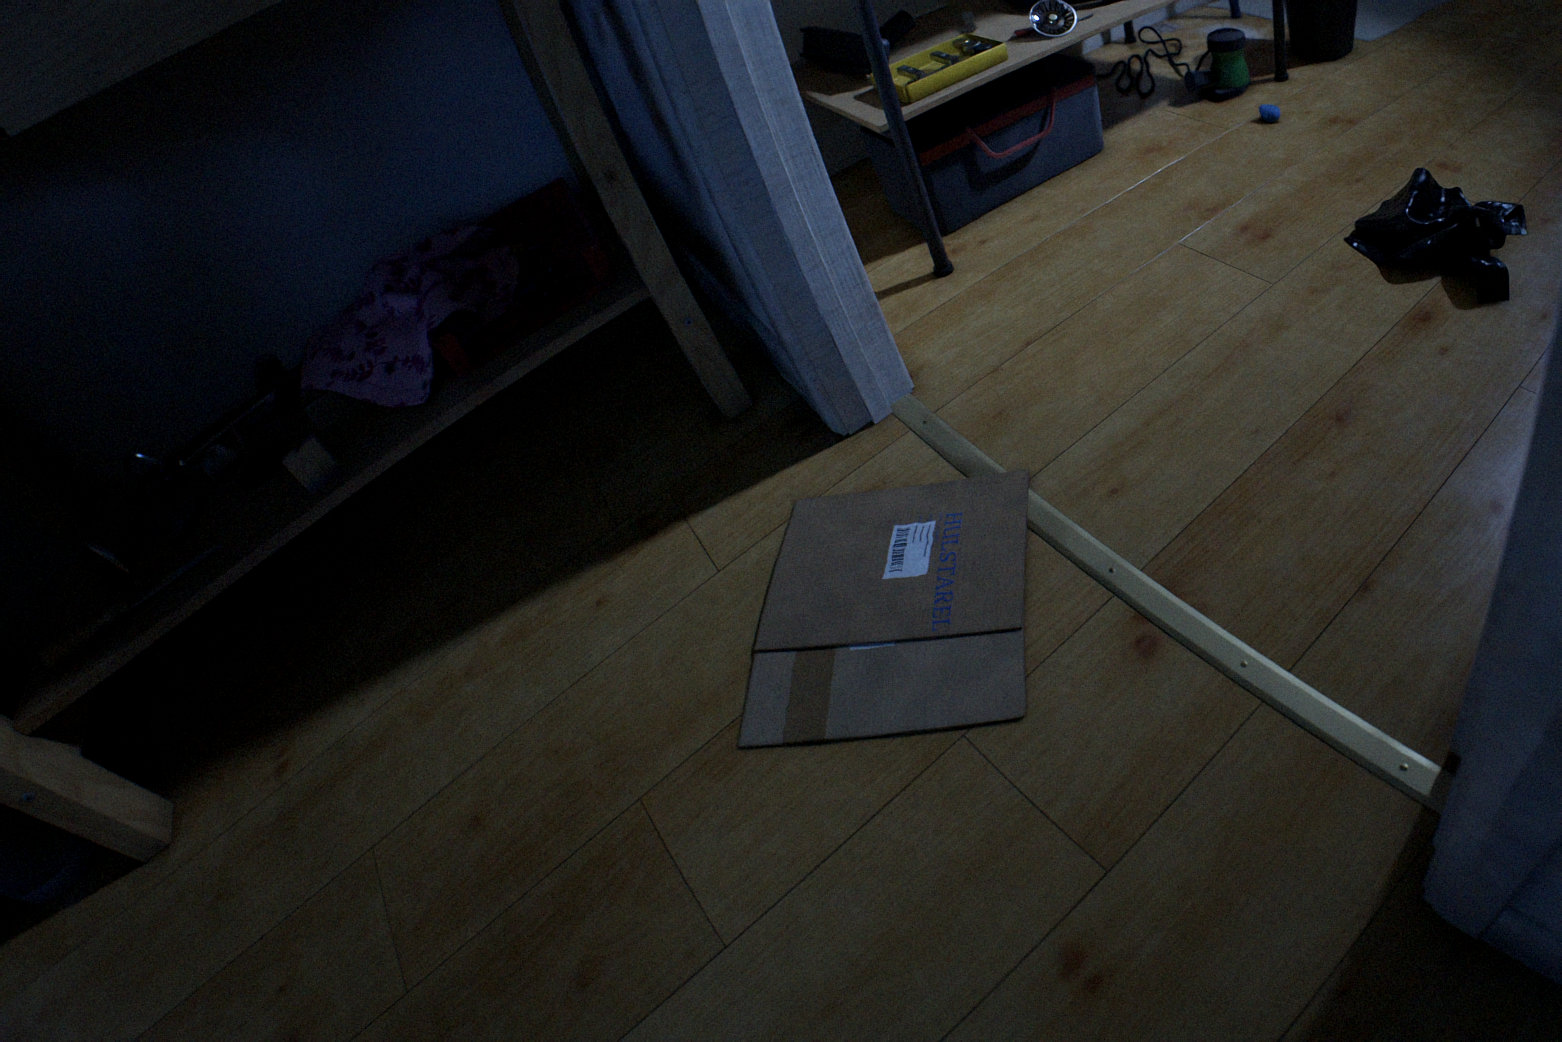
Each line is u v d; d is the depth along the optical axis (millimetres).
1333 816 618
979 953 520
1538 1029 471
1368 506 878
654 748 628
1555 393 372
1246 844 600
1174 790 638
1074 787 638
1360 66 1821
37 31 254
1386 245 1254
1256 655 740
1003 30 1370
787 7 1340
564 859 523
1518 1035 469
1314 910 556
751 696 682
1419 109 1637
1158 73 1833
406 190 884
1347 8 1790
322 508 582
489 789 558
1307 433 965
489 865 499
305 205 752
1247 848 598
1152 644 752
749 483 907
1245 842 602
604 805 573
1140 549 841
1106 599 792
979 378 1054
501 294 847
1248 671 726
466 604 728
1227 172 1455
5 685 403
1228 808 625
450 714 613
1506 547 455
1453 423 969
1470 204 1273
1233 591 799
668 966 470
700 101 687
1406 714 689
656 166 1048
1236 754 664
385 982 384
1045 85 1580
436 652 669
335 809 493
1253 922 549
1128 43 1997
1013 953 523
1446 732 673
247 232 684
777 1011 460
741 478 914
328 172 771
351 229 823
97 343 521
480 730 606
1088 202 1394
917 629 751
